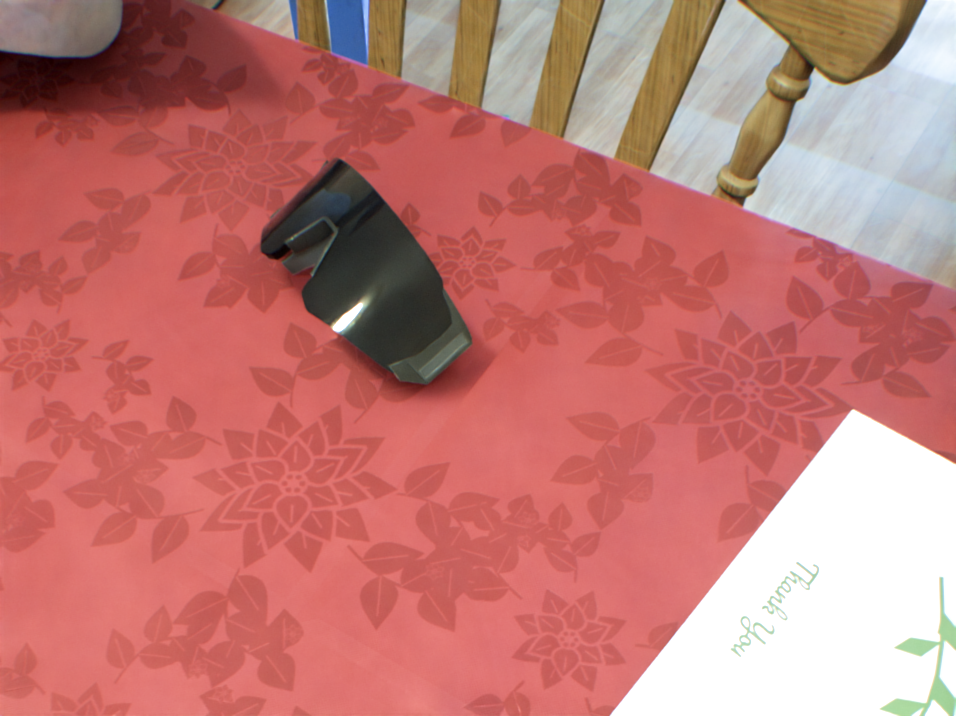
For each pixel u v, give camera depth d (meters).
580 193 0.426
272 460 0.382
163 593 0.362
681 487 0.363
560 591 0.350
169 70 0.481
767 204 1.400
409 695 0.338
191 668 0.349
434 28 1.611
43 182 0.456
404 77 1.568
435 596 0.353
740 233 0.410
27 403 0.403
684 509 0.359
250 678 0.345
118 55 0.489
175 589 0.362
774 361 0.383
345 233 0.366
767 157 0.486
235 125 0.461
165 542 0.371
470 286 0.410
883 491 0.354
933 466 0.357
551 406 0.382
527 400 0.384
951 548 0.343
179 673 0.348
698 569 0.349
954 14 1.533
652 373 0.385
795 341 0.386
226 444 0.387
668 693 0.328
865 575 0.341
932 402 0.370
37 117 0.475
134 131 0.465
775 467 0.363
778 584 0.343
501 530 0.362
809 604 0.339
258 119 0.462
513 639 0.344
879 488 0.355
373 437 0.383
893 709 0.321
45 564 0.371
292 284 0.418
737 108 1.483
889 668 0.327
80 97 0.478
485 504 0.367
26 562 0.372
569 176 0.431
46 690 0.350
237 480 0.380
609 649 0.339
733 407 0.375
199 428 0.391
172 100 0.472
